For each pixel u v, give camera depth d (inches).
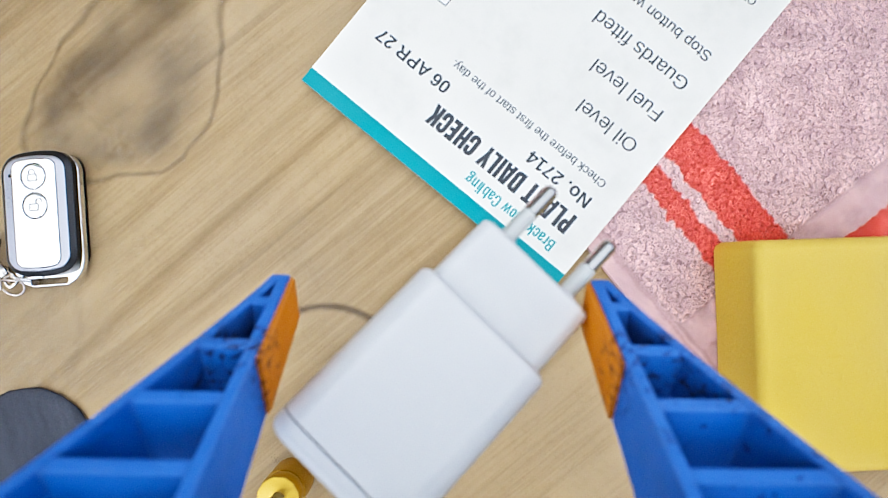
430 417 4.62
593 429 10.52
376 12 10.50
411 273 10.68
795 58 10.29
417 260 10.68
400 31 10.48
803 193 10.28
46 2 11.00
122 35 10.94
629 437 4.12
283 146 10.80
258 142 10.81
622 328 4.57
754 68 10.32
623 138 10.31
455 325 4.78
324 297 10.73
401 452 4.54
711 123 10.34
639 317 4.72
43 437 10.77
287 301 4.97
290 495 9.74
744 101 10.32
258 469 10.73
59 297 10.91
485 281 5.06
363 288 10.71
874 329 8.68
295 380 10.73
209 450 3.42
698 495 3.19
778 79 10.30
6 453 10.80
